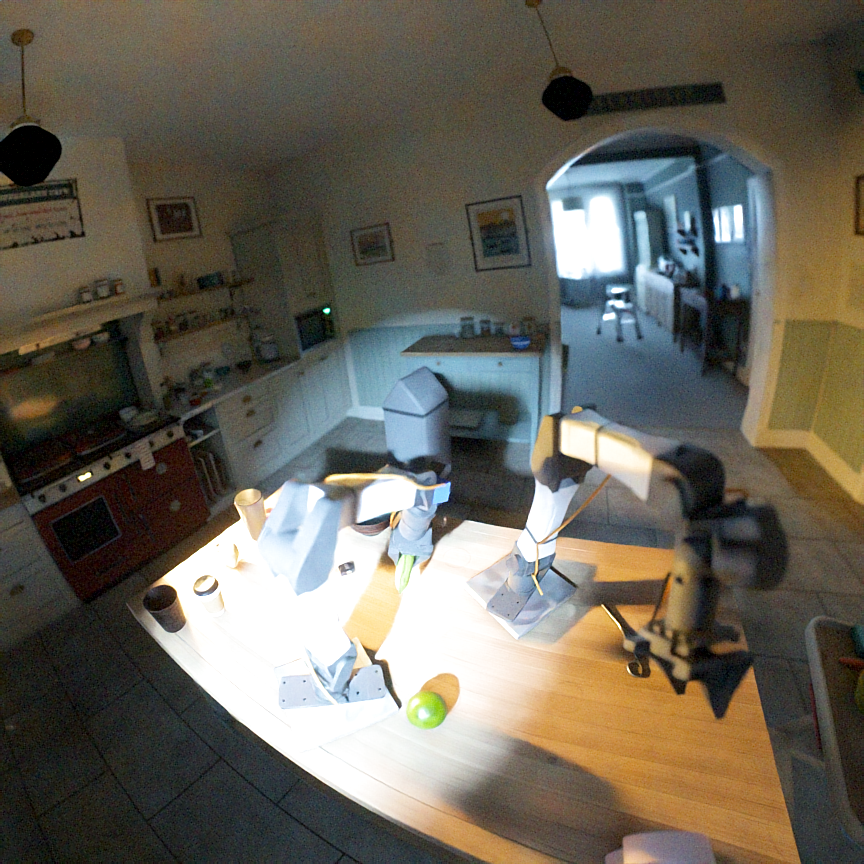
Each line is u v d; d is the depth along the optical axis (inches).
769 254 45.49
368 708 18.77
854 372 26.72
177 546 94.39
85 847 20.45
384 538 37.14
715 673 5.27
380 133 111.73
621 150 124.07
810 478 35.08
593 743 10.87
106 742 38.78
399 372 138.92
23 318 68.44
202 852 22.28
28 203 66.61
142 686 51.18
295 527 18.02
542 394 104.27
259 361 133.02
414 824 10.45
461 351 98.40
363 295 139.01
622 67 55.58
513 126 83.93
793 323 42.20
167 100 70.89
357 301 141.64
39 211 68.86
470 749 14.11
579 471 17.84
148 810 27.84
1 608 56.19
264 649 26.10
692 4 25.72
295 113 94.31
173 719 44.43
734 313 84.57
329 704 19.49
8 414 79.01
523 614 22.28
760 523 5.28
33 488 63.74
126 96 63.61
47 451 76.09
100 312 82.09
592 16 40.38
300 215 128.48
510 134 85.51
